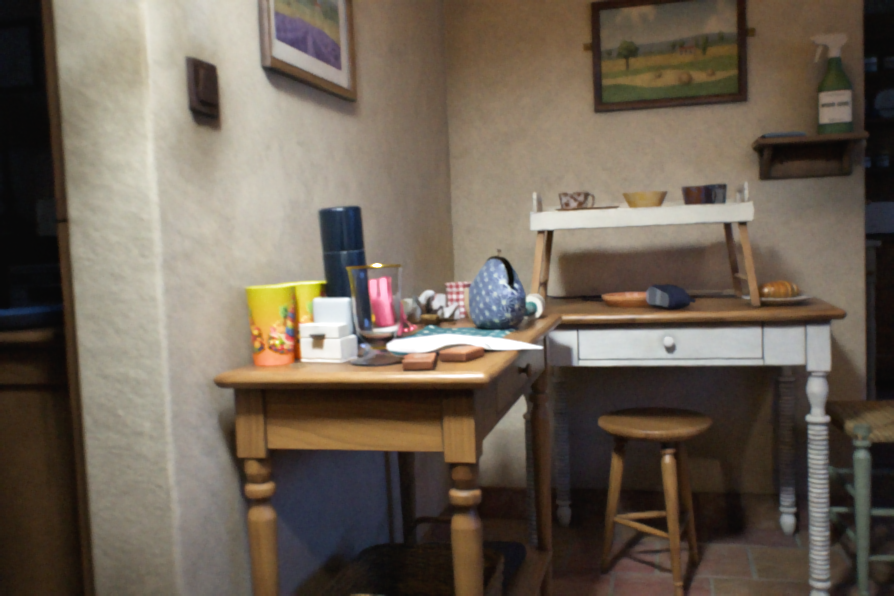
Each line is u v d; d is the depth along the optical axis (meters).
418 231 2.532
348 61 1.975
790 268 2.686
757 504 2.753
